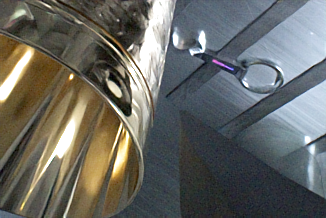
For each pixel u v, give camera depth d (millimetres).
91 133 178
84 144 175
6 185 165
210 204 58
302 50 267
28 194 163
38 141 178
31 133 180
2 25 103
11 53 192
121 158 157
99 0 128
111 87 110
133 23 134
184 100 323
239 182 55
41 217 156
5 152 172
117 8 131
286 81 286
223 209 52
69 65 104
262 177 57
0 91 183
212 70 294
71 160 171
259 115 308
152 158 379
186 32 283
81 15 119
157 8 155
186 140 75
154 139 362
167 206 384
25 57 197
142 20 140
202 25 276
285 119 307
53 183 165
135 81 122
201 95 315
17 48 195
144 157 122
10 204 160
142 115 121
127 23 131
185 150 76
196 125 82
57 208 157
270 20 257
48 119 185
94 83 106
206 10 268
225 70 286
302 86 282
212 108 320
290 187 54
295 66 276
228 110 317
